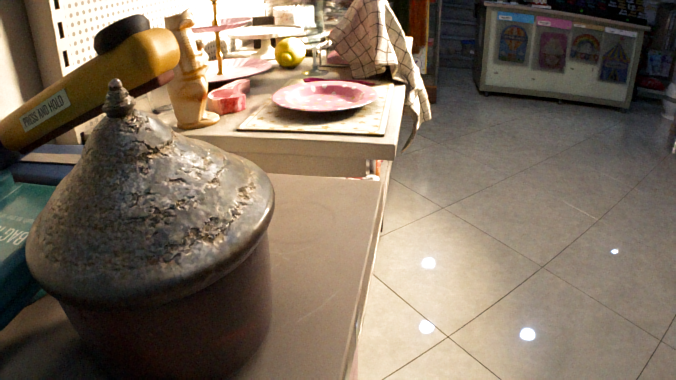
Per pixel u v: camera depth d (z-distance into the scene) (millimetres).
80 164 169
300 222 348
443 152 2654
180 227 161
